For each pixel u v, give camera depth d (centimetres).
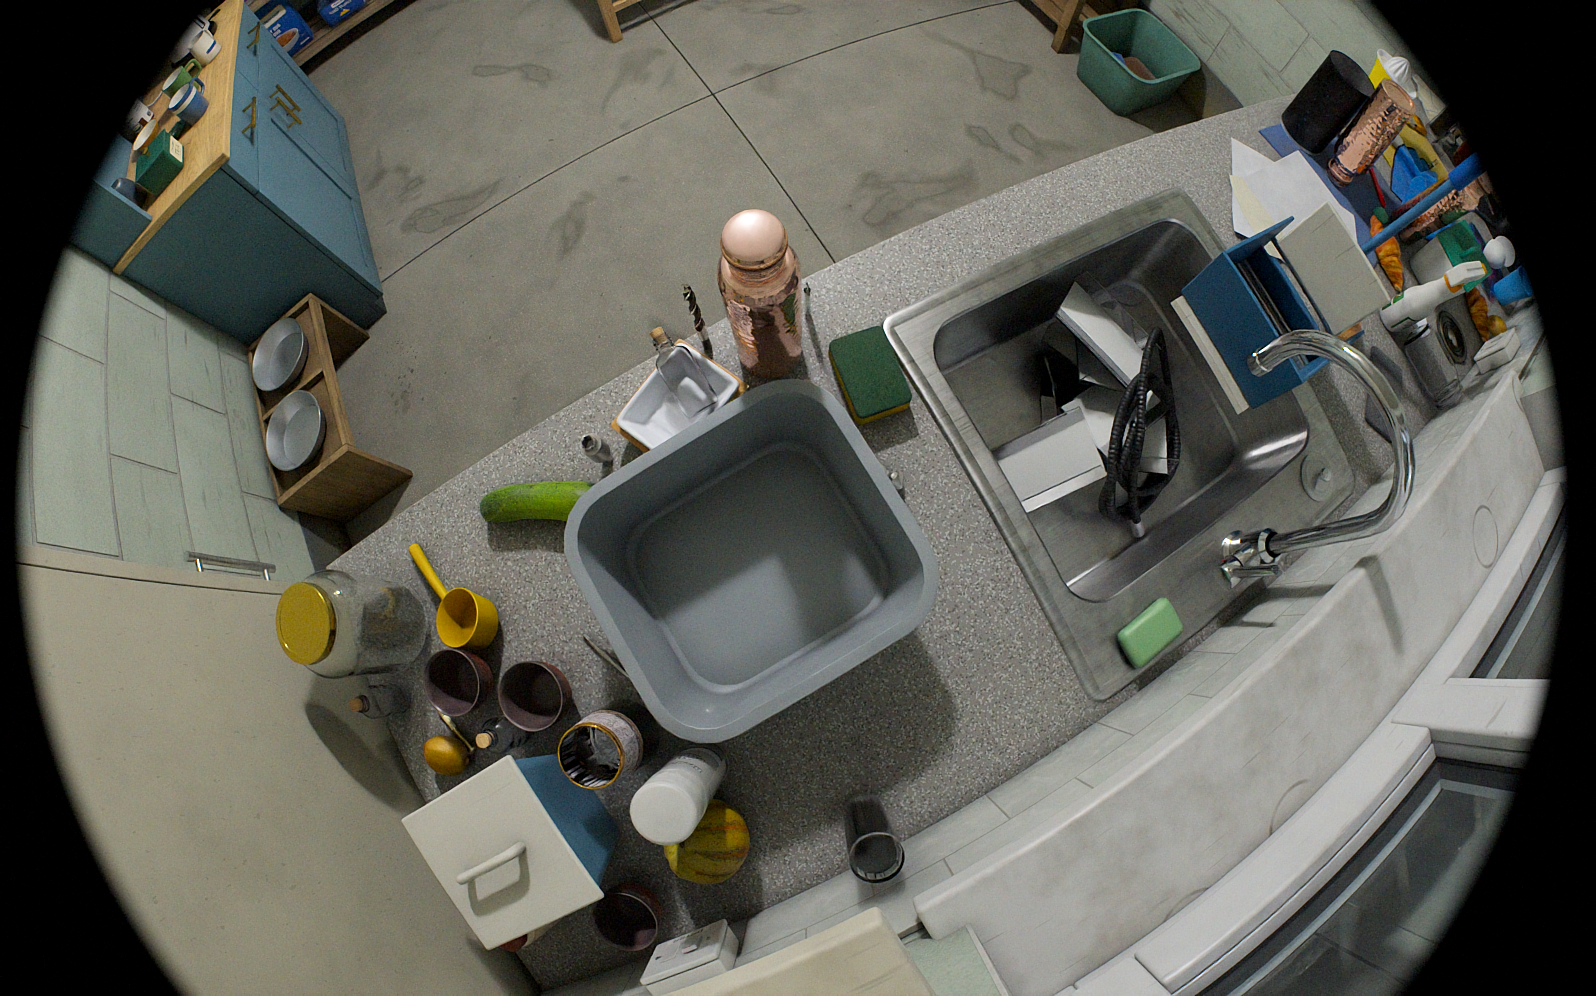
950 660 73.0
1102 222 79.6
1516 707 28.3
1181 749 47.9
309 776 55.6
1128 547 90.2
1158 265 90.1
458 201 184.1
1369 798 37.1
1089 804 48.0
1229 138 82.4
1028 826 56.5
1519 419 50.7
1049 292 86.3
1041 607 73.4
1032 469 89.3
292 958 38.1
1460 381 76.0
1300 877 36.4
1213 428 93.1
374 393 175.7
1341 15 99.2
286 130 130.0
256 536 125.9
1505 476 49.8
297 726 57.9
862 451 64.7
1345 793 40.2
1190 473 92.2
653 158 183.4
